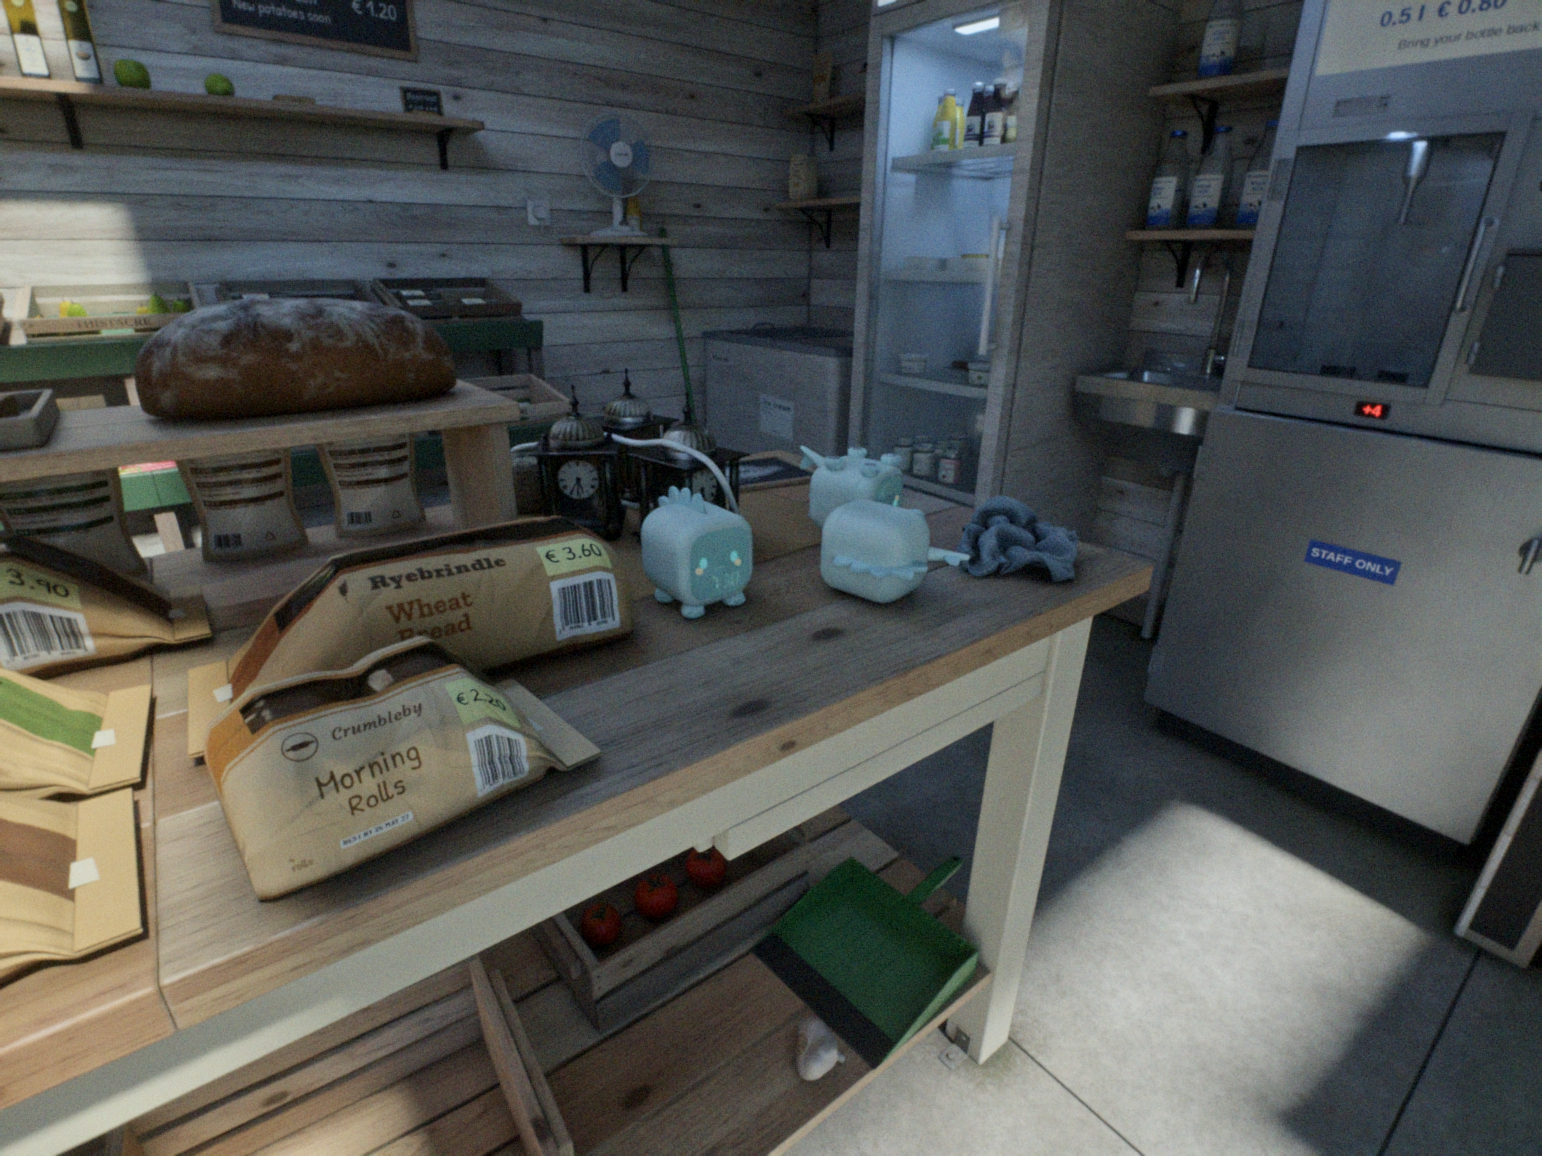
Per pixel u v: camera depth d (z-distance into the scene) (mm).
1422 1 1254
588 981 955
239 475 823
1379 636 1488
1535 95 1175
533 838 452
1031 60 1797
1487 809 1433
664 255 2997
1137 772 1823
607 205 2838
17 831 385
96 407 742
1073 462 2407
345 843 399
